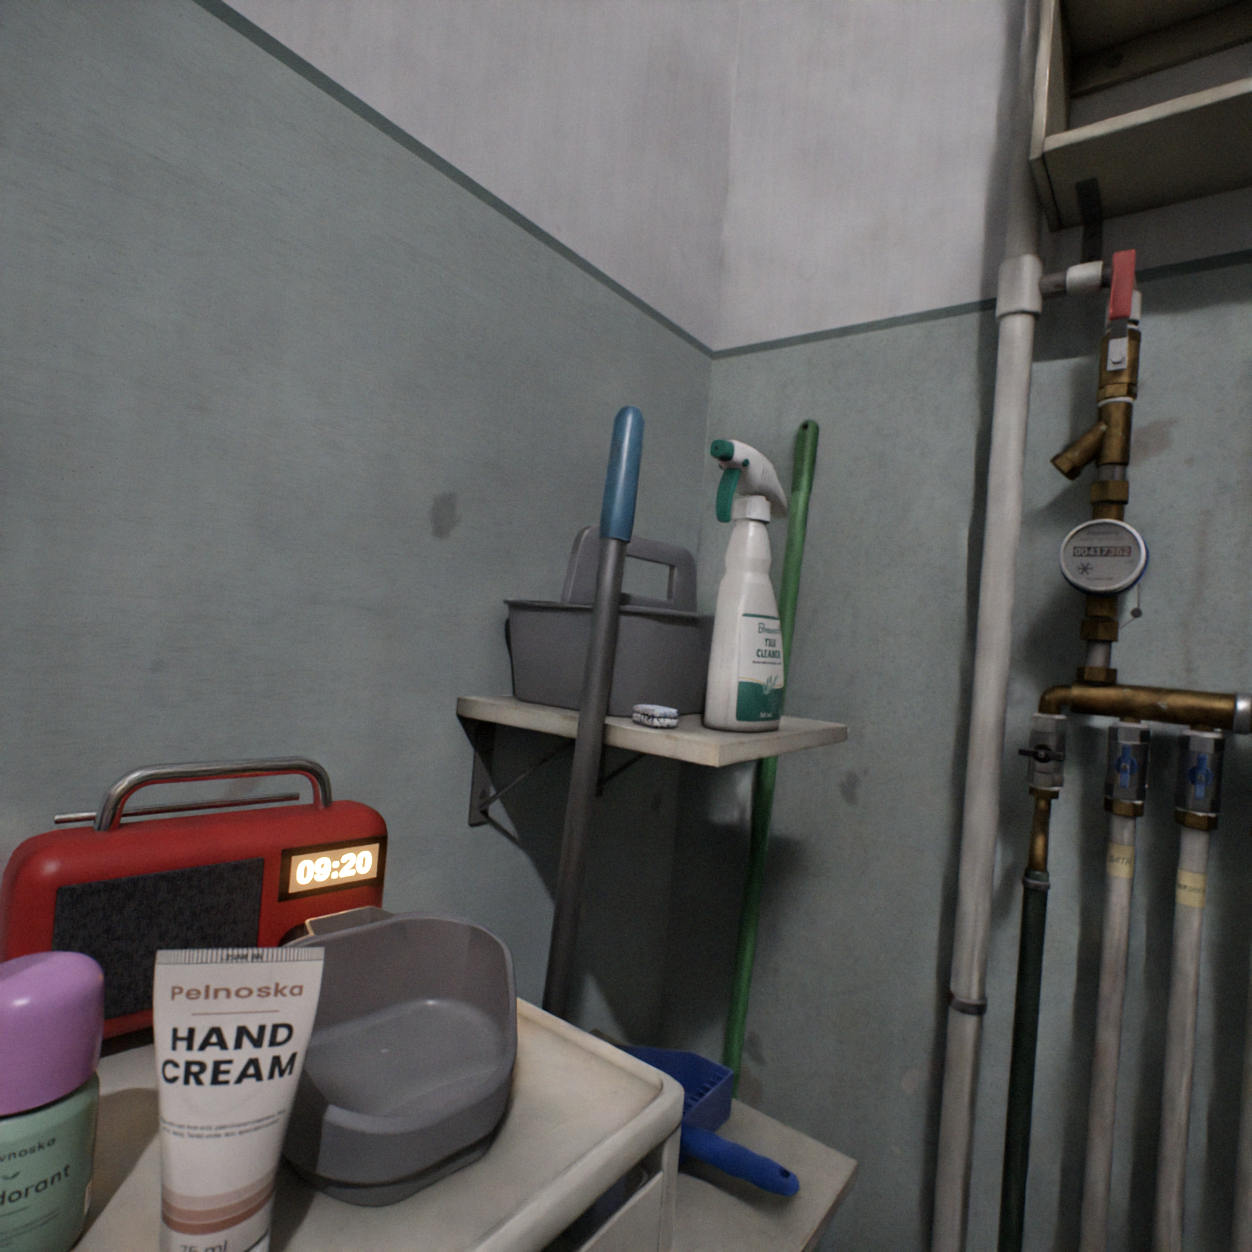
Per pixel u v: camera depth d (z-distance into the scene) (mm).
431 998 416
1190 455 728
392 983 405
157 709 508
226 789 549
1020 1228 627
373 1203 308
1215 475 715
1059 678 784
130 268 481
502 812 780
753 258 1040
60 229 450
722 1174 694
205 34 509
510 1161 342
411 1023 395
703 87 1010
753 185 1048
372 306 623
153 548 501
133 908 385
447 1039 383
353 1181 304
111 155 469
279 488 568
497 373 739
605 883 933
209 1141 252
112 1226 289
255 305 546
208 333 521
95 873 376
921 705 866
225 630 542
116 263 474
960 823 833
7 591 440
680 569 830
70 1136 272
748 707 614
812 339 978
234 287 533
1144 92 771
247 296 541
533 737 811
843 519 937
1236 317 713
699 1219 638
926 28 913
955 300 872
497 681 763
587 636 665
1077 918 761
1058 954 769
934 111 900
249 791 563
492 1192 322
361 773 640
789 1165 713
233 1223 251
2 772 443
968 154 873
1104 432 716
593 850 909
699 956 1023
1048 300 812
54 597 458
